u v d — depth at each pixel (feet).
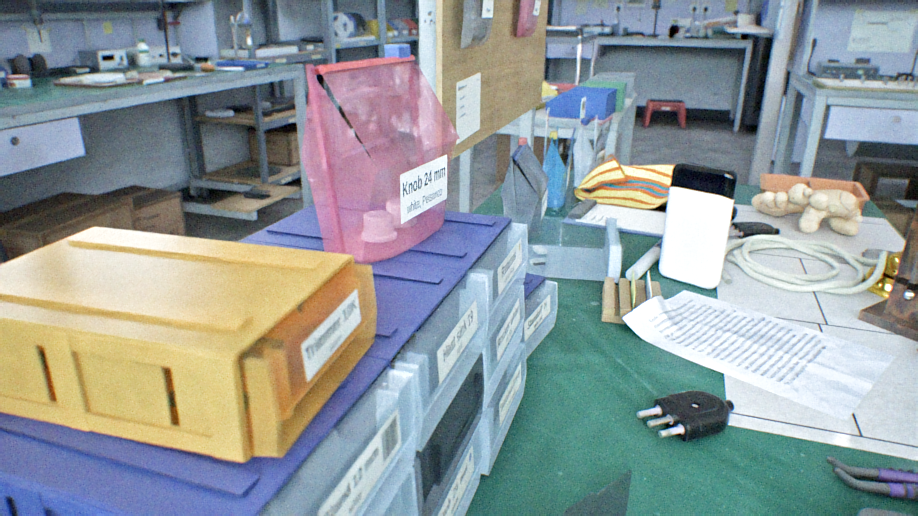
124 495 0.705
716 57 20.745
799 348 2.055
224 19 12.498
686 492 1.447
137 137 10.847
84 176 9.962
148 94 7.658
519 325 1.666
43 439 0.785
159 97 7.824
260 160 11.691
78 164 9.833
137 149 10.879
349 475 0.784
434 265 1.333
